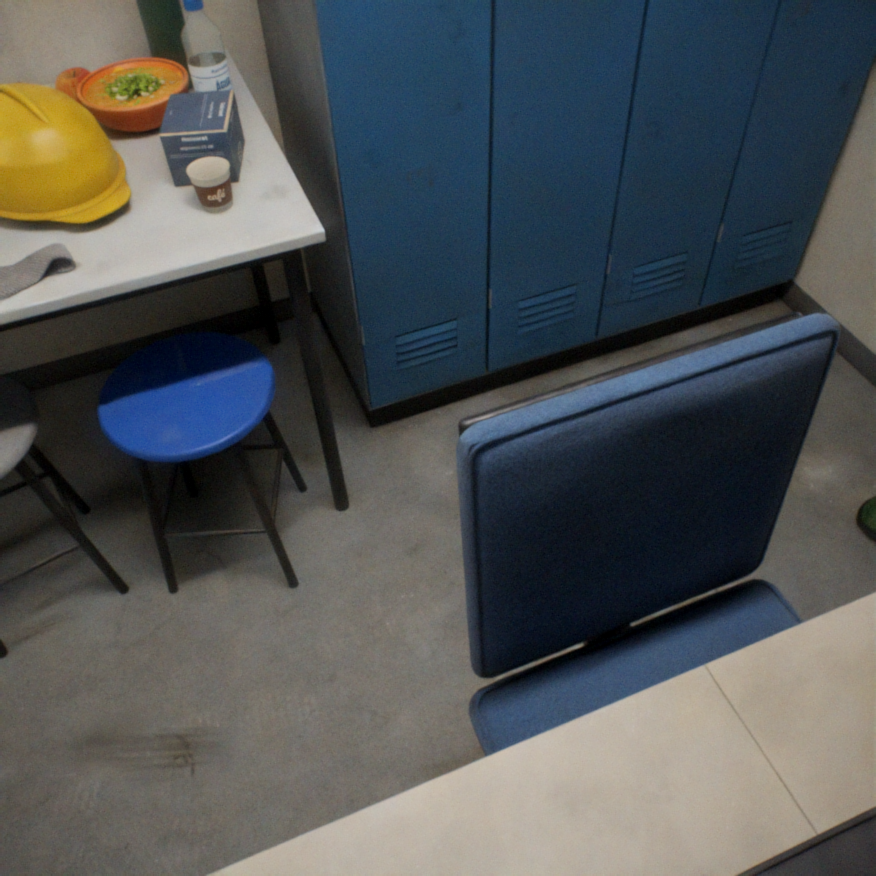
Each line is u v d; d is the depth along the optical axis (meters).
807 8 1.546
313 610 1.649
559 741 0.724
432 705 1.512
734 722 0.731
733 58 1.563
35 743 1.488
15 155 1.191
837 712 0.734
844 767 0.702
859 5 1.587
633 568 0.974
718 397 0.820
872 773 0.698
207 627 1.631
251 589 1.685
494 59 1.381
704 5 1.458
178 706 1.526
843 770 0.701
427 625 1.619
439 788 0.701
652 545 0.962
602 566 0.949
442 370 1.866
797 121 1.740
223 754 1.465
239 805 1.406
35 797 1.426
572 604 0.979
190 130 1.265
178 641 1.613
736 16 1.499
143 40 1.622
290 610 1.650
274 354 2.147
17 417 1.393
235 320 2.169
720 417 0.840
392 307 1.677
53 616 1.658
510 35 1.359
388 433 1.954
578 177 1.623
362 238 1.531
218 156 1.297
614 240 1.783
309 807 1.401
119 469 1.906
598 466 0.818
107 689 1.552
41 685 1.561
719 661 0.769
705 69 1.556
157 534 1.553
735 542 1.035
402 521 1.785
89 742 1.486
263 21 1.639
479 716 1.033
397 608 1.646
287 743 1.474
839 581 1.655
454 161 1.489
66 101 1.242
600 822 0.679
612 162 1.629
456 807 0.691
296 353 2.147
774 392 0.853
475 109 1.431
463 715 1.498
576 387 0.814
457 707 1.508
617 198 1.709
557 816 0.684
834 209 1.961
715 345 0.821
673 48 1.496
